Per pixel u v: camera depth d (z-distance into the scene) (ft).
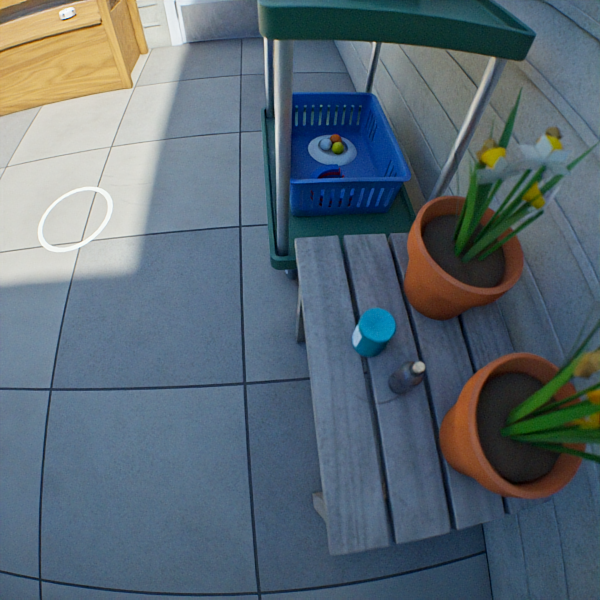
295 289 3.659
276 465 2.828
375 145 3.574
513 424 1.287
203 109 5.224
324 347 1.929
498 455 1.231
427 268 1.616
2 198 4.307
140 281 3.665
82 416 2.943
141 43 6.139
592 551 1.354
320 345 1.934
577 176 1.559
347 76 5.848
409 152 3.827
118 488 2.657
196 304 3.550
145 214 4.124
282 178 2.255
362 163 3.705
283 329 3.441
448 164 2.262
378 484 1.581
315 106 3.634
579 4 1.221
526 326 2.129
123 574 2.298
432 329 1.991
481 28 1.320
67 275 3.682
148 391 3.099
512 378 1.395
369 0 1.515
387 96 4.243
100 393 3.062
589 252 1.544
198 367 3.232
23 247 3.870
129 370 3.188
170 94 5.481
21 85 5.050
